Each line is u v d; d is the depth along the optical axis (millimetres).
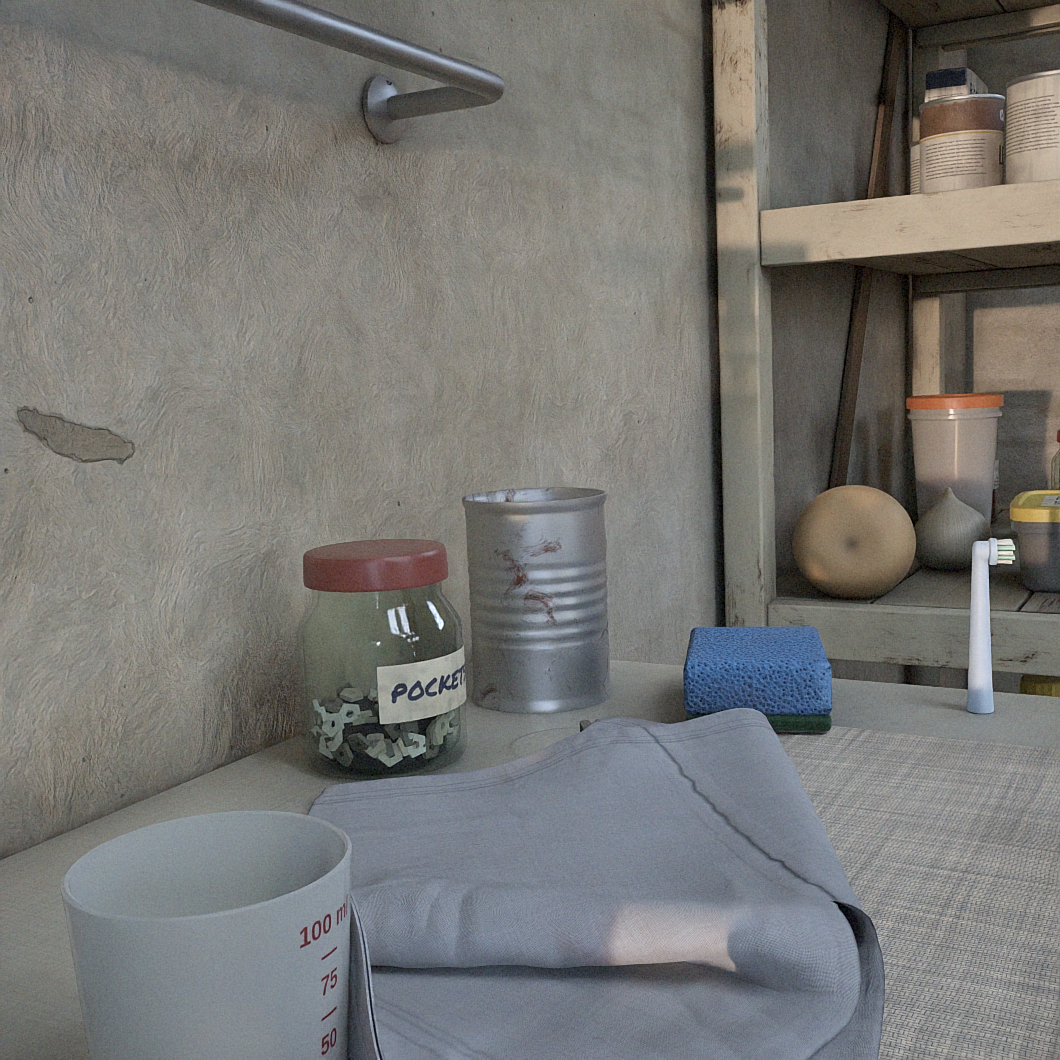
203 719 559
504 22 771
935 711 595
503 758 550
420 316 700
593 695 630
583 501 615
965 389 2089
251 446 582
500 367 777
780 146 1233
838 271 1420
